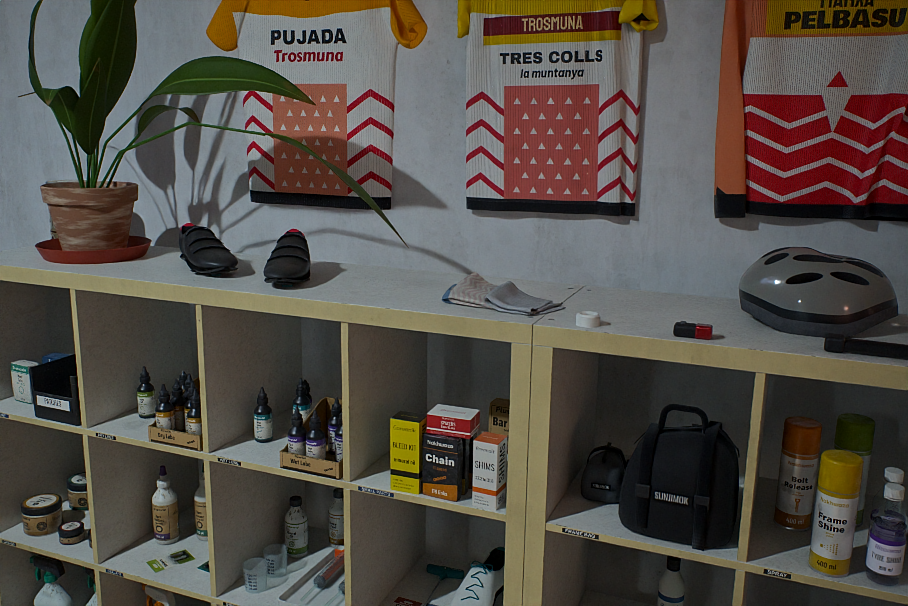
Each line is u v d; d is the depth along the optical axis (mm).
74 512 2318
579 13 1780
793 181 1696
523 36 1842
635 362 1929
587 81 1832
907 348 1288
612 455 1666
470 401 2115
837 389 1771
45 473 2319
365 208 2062
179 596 2353
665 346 1401
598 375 1970
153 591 2119
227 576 1953
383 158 2034
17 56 2470
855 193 1658
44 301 2259
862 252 1701
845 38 1604
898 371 1270
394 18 1944
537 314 1551
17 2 2430
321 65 2029
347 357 1654
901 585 1362
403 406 1919
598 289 1792
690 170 1799
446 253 2060
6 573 2232
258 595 1934
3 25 2468
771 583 1909
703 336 1395
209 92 1757
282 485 2135
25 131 2517
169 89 1811
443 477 1631
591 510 1605
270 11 2055
